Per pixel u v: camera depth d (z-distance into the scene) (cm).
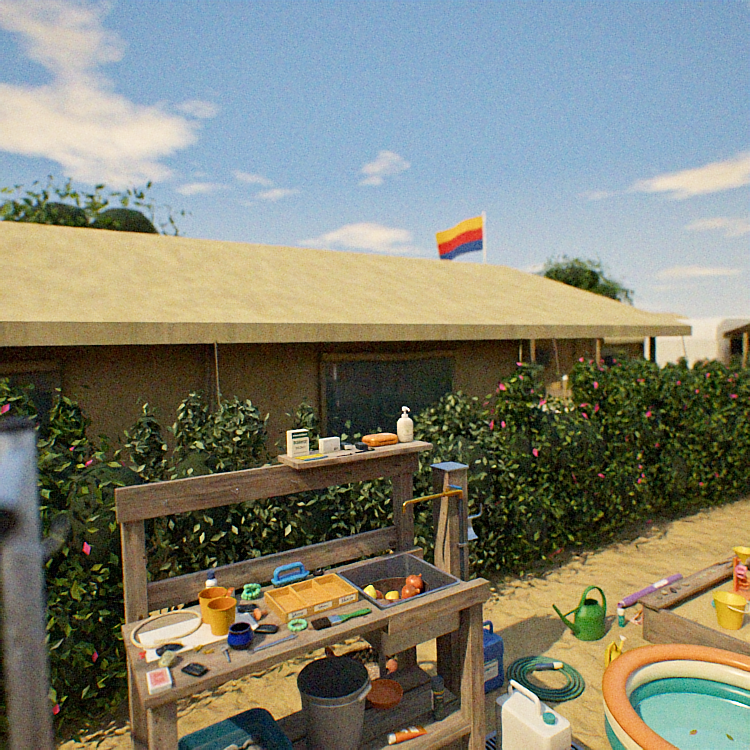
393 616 190.8
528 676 290.8
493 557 404.8
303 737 212.6
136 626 185.1
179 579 202.2
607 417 461.7
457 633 254.7
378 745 206.0
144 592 192.0
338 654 294.0
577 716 258.3
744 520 534.9
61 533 53.0
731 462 594.6
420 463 372.2
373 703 227.3
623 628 336.9
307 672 214.8
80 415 277.7
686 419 544.9
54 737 253.6
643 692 263.4
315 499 303.5
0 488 48.4
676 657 268.4
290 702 274.2
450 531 251.0
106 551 252.9
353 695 196.7
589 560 445.9
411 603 198.4
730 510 567.4
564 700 269.1
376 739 209.2
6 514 43.7
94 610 248.2
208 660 164.9
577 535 451.7
